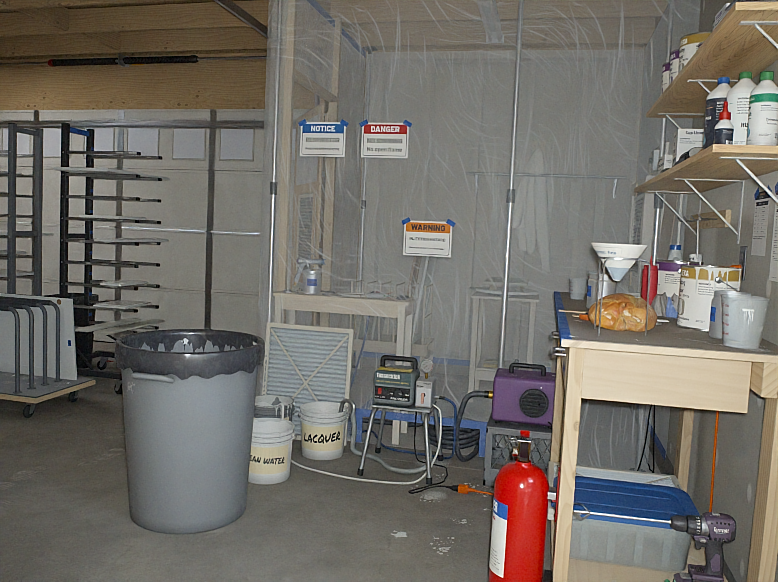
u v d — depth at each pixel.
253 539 2.445
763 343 1.766
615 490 2.101
